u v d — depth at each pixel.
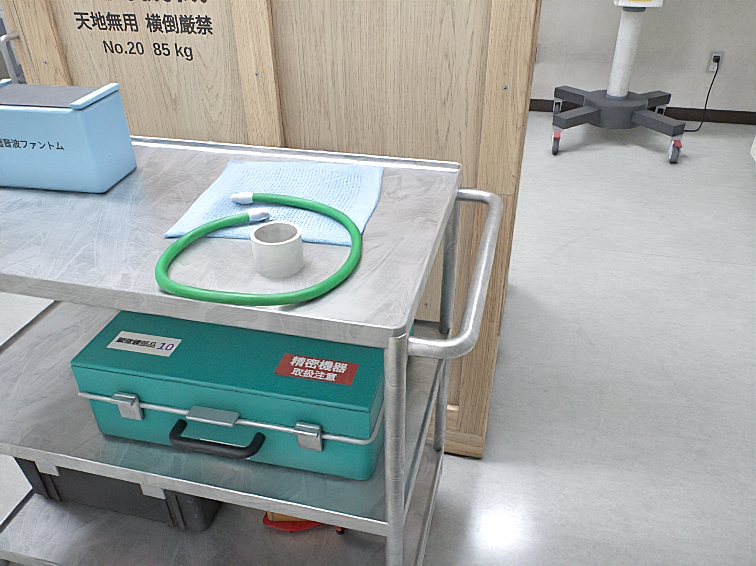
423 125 1.164
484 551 1.382
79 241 0.816
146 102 1.282
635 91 3.797
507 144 1.126
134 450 0.933
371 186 0.939
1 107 0.887
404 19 1.070
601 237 2.585
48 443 0.947
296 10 1.107
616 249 2.500
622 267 2.384
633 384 1.832
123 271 0.751
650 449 1.623
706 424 1.695
